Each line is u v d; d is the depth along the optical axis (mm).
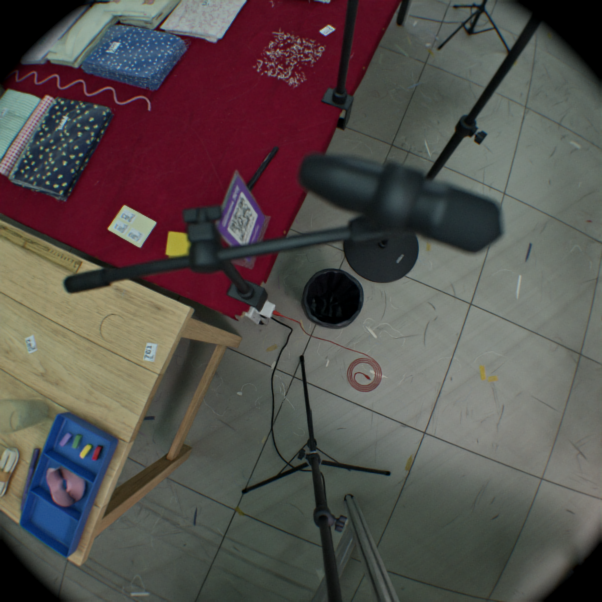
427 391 1378
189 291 661
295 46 758
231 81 740
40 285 665
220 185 697
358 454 1338
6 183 701
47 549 1253
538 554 1263
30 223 684
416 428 1354
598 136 1592
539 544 1271
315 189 276
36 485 586
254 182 689
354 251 1447
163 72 728
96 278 370
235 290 654
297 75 743
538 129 1585
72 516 566
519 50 462
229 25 759
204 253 343
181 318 656
